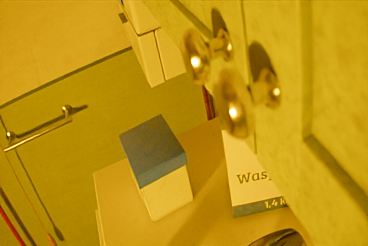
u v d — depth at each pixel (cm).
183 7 33.8
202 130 96.5
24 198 153.9
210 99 142.8
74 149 151.3
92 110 145.7
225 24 22.2
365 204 13.2
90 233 176.7
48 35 125.2
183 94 156.8
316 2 13.1
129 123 154.5
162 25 44.9
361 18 10.8
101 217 81.4
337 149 15.0
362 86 11.9
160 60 92.5
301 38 14.1
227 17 21.5
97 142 153.6
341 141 14.5
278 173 21.1
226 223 72.2
